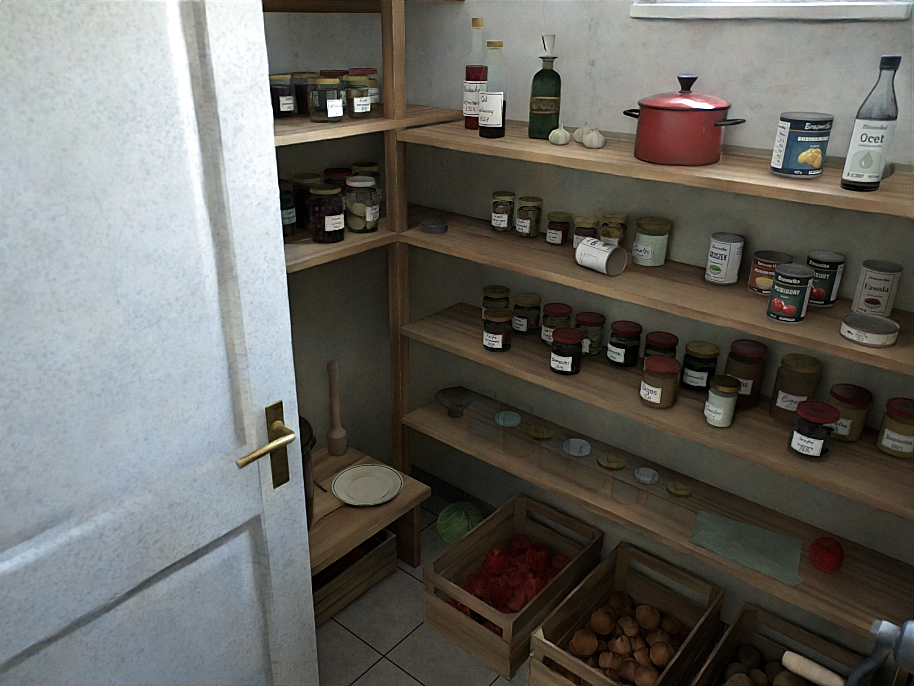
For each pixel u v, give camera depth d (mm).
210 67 1104
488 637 2129
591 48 1949
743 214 1829
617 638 2189
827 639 2044
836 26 1589
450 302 2561
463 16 2171
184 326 1190
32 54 925
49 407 1060
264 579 1498
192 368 1223
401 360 2371
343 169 2278
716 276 1809
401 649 2231
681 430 1782
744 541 1897
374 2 2251
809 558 1846
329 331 2510
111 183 1040
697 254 1936
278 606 1541
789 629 2058
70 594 1165
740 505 2035
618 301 2130
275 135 1790
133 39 1011
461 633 2206
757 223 1815
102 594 1209
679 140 1627
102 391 1114
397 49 1999
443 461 2847
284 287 1320
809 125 1504
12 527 1069
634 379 2007
